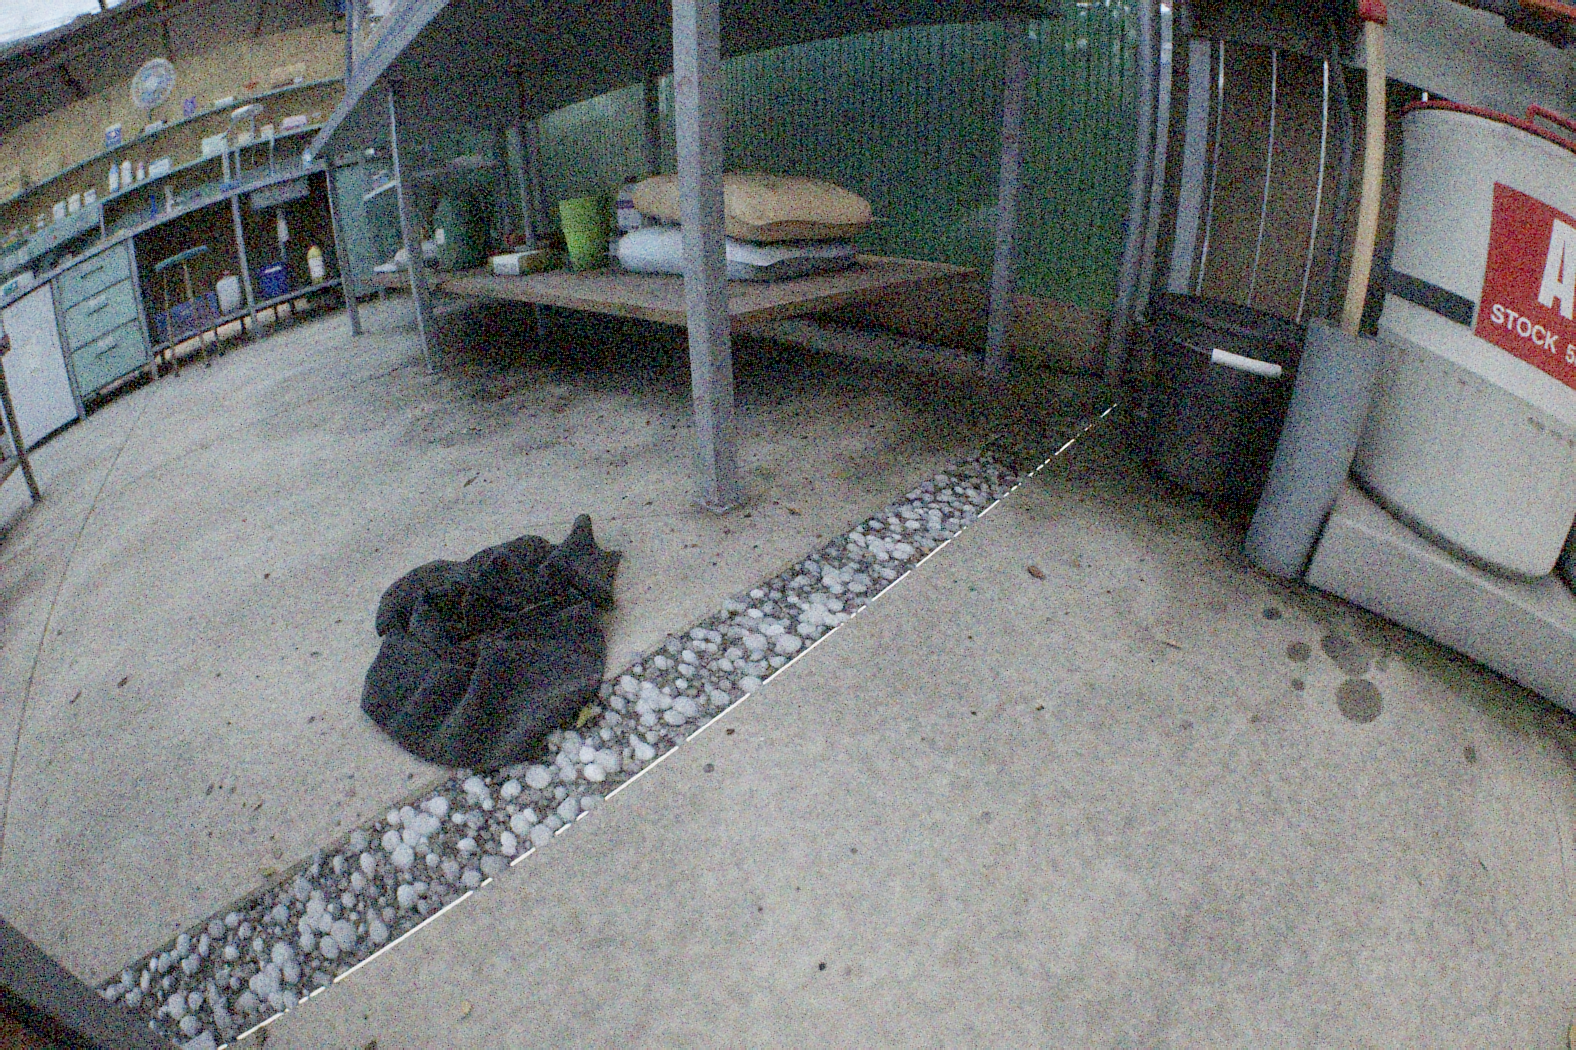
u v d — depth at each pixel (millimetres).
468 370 1399
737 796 420
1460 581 465
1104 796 407
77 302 1548
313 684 490
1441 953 229
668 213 1005
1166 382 793
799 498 794
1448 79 423
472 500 803
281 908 298
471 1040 256
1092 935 318
